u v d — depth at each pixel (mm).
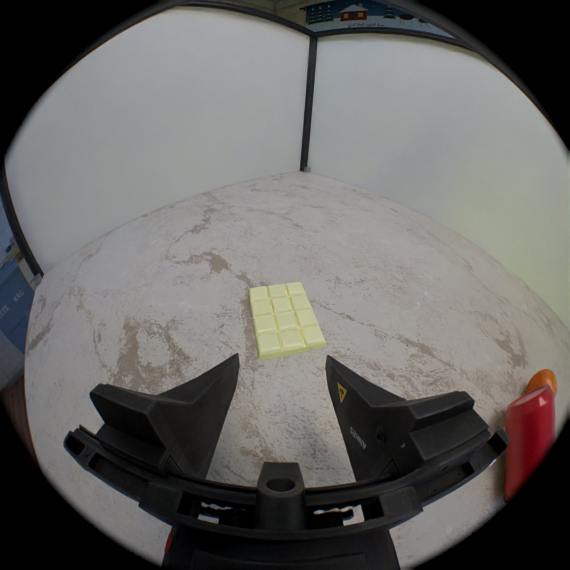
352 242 325
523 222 254
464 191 362
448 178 379
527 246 265
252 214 382
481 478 60
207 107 342
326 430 128
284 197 462
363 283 252
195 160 415
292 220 370
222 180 507
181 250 286
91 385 121
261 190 497
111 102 176
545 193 160
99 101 153
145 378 143
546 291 236
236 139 457
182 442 50
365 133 475
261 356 168
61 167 171
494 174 270
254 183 546
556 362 115
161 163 355
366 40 252
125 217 357
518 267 308
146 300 210
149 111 255
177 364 159
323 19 544
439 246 354
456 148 317
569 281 149
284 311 202
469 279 279
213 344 179
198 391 69
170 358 162
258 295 214
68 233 253
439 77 217
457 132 288
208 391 73
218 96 339
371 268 277
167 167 372
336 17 488
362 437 64
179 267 257
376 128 443
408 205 508
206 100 327
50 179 161
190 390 69
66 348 138
